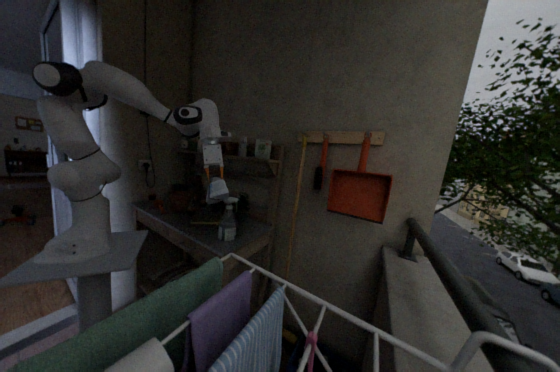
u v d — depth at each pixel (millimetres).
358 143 805
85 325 720
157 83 1272
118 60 1074
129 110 1161
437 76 660
